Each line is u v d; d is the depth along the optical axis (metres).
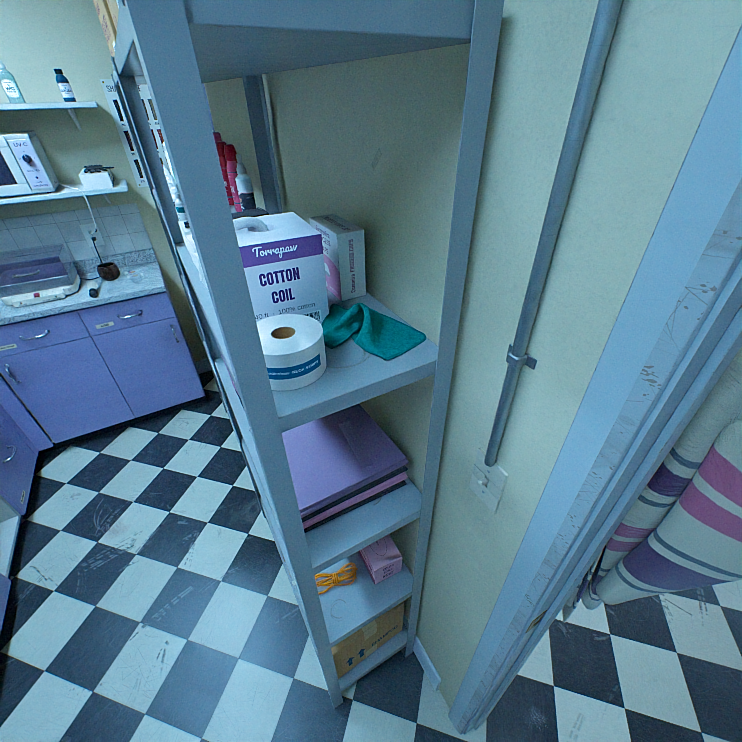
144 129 0.961
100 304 1.994
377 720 1.316
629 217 0.349
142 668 1.447
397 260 0.726
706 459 0.509
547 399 0.504
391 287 0.778
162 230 2.361
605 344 0.392
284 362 0.528
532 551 0.607
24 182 1.761
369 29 0.330
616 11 0.301
